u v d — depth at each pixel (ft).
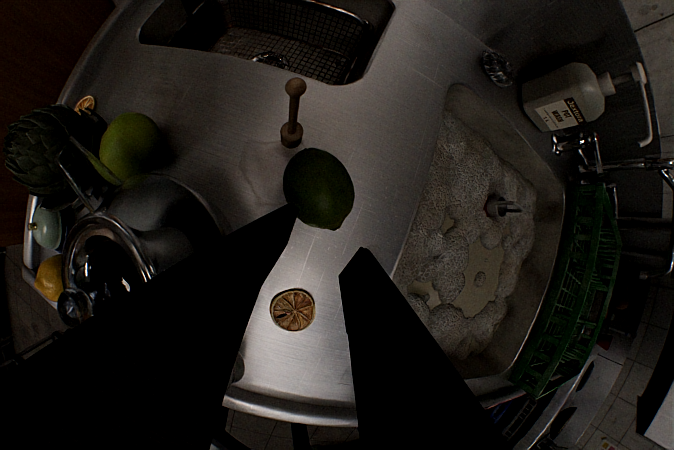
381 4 0.825
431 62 0.813
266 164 0.704
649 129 0.254
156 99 0.589
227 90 0.654
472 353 1.333
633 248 1.326
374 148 0.774
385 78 0.771
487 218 1.206
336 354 0.787
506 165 1.243
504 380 1.096
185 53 0.594
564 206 1.128
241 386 0.714
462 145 1.133
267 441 3.641
